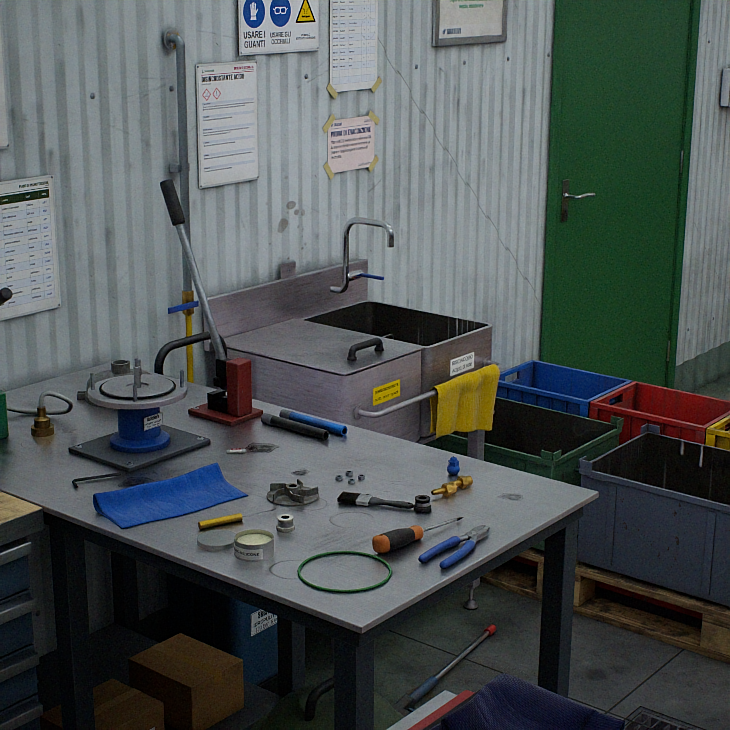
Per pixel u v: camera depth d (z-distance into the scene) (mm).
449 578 2179
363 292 4043
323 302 3906
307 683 3597
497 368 3705
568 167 4883
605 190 5125
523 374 4789
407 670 3666
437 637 3847
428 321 3921
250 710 3055
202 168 3463
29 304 3115
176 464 2661
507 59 4463
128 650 3318
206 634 3395
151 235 3378
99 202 3236
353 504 2464
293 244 3796
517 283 4765
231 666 3006
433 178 4259
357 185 3974
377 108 3975
